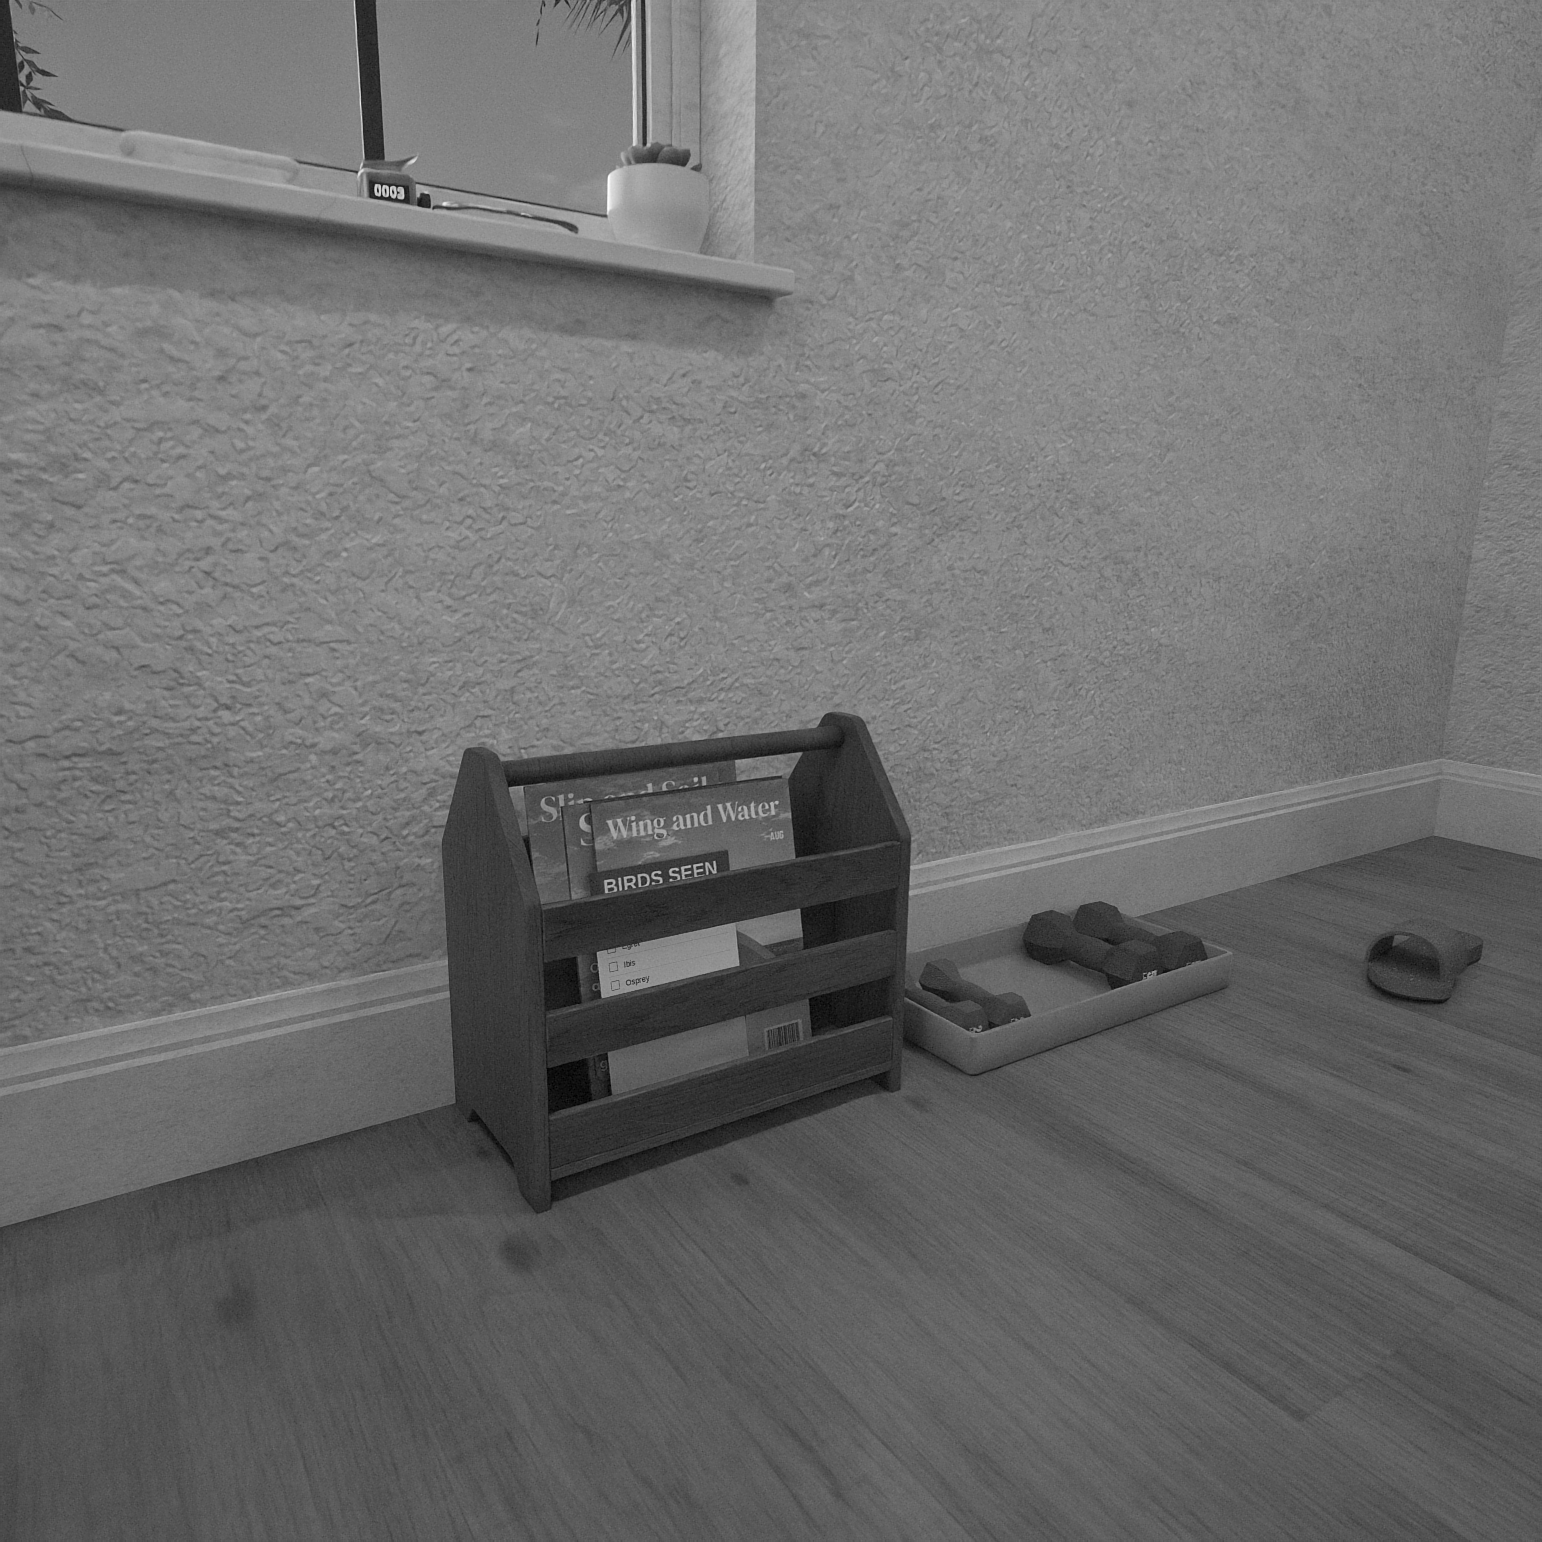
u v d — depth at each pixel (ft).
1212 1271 2.684
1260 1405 2.271
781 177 3.488
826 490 3.810
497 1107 3.050
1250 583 5.241
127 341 2.629
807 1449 2.150
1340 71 4.886
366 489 2.987
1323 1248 2.775
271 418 2.828
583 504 3.335
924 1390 2.301
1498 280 5.938
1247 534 5.156
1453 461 6.040
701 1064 3.269
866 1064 3.434
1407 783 6.365
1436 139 5.380
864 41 3.558
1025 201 4.048
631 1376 2.330
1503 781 6.307
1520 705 6.222
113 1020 2.894
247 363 2.775
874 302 3.770
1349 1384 2.330
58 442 2.592
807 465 3.748
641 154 3.272
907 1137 3.263
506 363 3.128
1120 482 4.614
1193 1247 2.773
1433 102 5.309
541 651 3.351
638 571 3.477
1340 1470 2.115
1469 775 6.455
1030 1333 2.469
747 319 3.518
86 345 2.586
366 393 2.941
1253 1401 2.282
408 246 2.928
